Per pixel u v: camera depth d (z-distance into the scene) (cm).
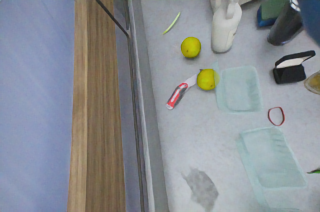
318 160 33.0
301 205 32.4
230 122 40.4
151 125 42.0
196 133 42.8
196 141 42.2
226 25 33.8
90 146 24.8
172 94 45.4
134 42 45.7
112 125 31.9
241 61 43.0
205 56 47.2
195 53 44.1
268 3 41.1
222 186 37.7
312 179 32.7
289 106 36.8
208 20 49.7
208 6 50.9
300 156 34.1
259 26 43.4
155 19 57.6
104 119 29.8
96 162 25.3
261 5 41.7
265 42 42.0
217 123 41.4
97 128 27.3
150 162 35.8
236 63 43.4
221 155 39.3
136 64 43.5
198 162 40.8
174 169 42.5
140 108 39.7
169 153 44.1
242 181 36.5
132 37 46.4
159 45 54.2
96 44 32.8
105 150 28.1
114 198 27.7
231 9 27.9
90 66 29.2
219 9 32.8
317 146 33.5
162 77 50.7
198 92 45.3
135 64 43.6
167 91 48.9
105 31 37.8
